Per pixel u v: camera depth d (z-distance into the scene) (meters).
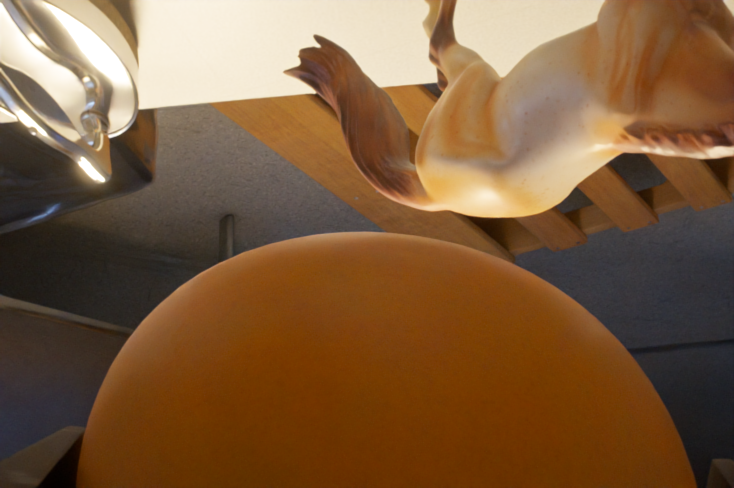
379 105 0.599
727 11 0.516
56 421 2.413
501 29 0.669
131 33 0.646
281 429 0.096
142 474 0.099
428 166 0.556
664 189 2.641
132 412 0.103
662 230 2.933
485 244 2.694
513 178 0.535
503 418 0.098
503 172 0.534
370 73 0.697
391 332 0.100
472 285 0.107
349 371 0.098
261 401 0.097
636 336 3.435
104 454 0.104
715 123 0.472
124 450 0.102
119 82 0.642
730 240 2.992
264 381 0.098
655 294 3.219
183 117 2.456
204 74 0.691
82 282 3.016
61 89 0.643
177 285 3.051
